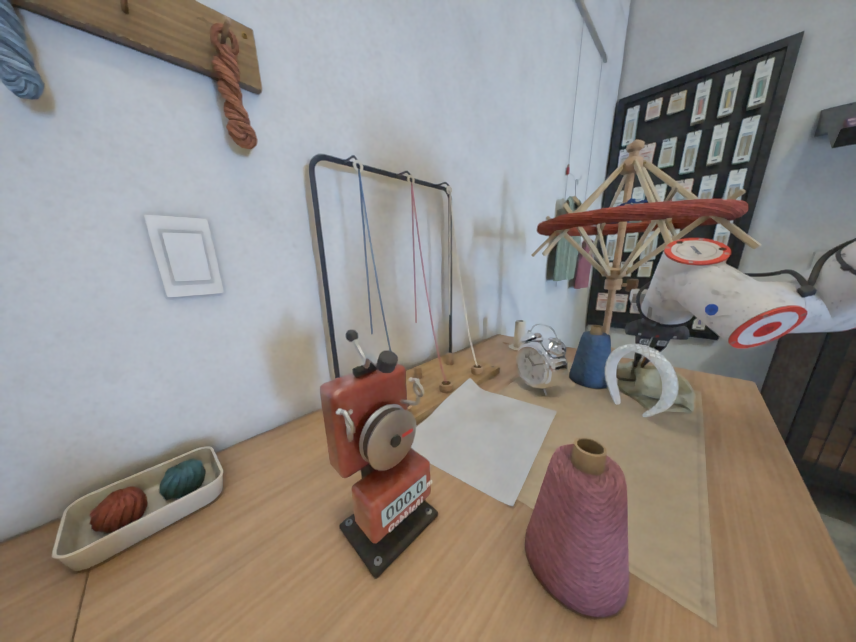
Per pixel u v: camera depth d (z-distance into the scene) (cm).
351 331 29.7
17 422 31.8
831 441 108.8
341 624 23.8
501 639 22.6
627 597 25.1
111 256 34.8
